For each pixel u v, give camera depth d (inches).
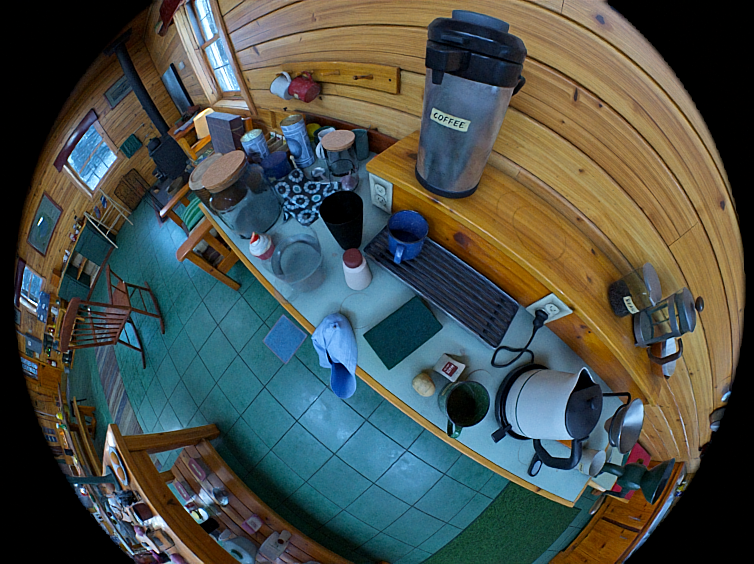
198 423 44.61
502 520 32.41
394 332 17.21
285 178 22.32
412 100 17.38
